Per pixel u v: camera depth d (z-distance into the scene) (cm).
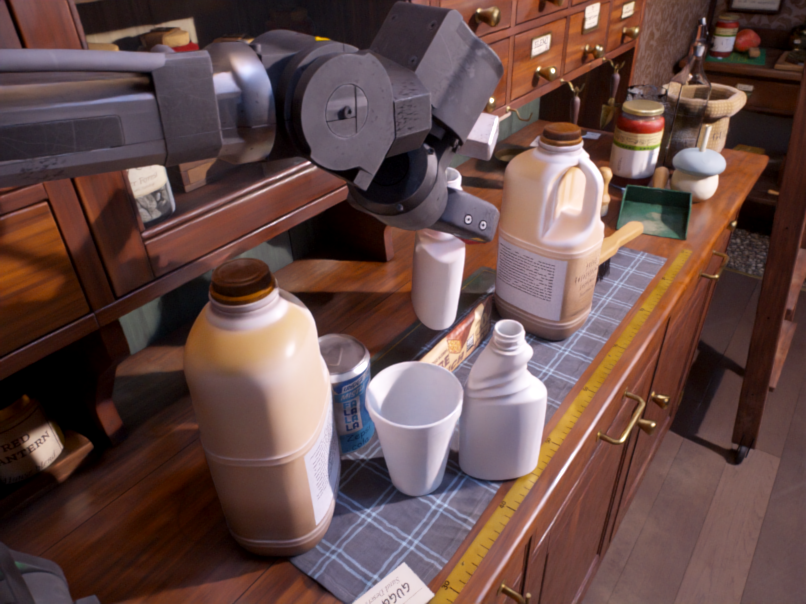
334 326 82.5
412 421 61.0
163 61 23.7
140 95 23.8
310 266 96.2
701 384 202.6
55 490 60.4
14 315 43.3
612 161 117.1
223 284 41.8
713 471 172.3
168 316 80.8
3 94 21.1
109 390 60.5
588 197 68.8
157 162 25.7
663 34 230.0
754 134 287.6
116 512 58.1
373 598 50.1
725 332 226.1
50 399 70.9
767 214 299.6
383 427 52.3
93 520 57.4
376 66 29.1
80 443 62.4
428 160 35.3
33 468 58.9
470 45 34.2
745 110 284.6
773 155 287.0
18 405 55.6
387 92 30.2
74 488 60.6
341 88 28.3
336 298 88.3
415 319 83.5
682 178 110.4
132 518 57.5
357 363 58.8
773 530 156.1
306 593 50.9
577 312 76.0
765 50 259.8
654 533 156.0
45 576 35.8
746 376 160.7
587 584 131.5
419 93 31.5
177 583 51.9
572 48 107.3
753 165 127.4
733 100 116.2
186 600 50.6
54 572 36.7
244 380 41.4
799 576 145.7
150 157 25.0
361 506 57.9
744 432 169.0
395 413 59.7
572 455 62.9
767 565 148.1
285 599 50.5
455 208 43.8
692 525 157.8
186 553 54.2
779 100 238.1
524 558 70.3
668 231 103.1
